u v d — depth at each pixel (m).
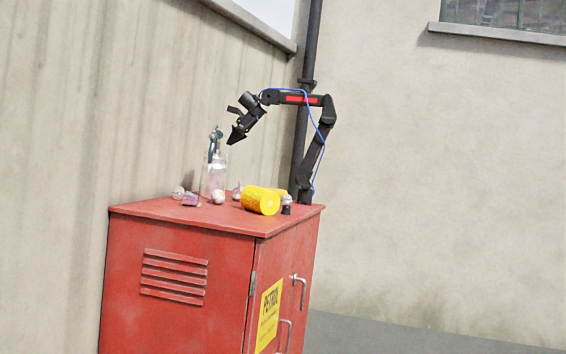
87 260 1.911
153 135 2.242
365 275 3.793
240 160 3.242
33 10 1.496
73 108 1.732
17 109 1.495
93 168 1.879
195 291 1.941
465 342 3.666
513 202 3.585
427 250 3.705
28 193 1.583
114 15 1.869
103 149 1.921
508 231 3.596
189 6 2.380
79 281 1.879
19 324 1.606
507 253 3.600
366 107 3.763
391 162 3.739
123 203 2.092
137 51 2.041
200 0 2.430
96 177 1.902
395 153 3.732
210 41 2.634
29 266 1.623
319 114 3.828
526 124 3.555
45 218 1.670
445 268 3.684
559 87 3.506
